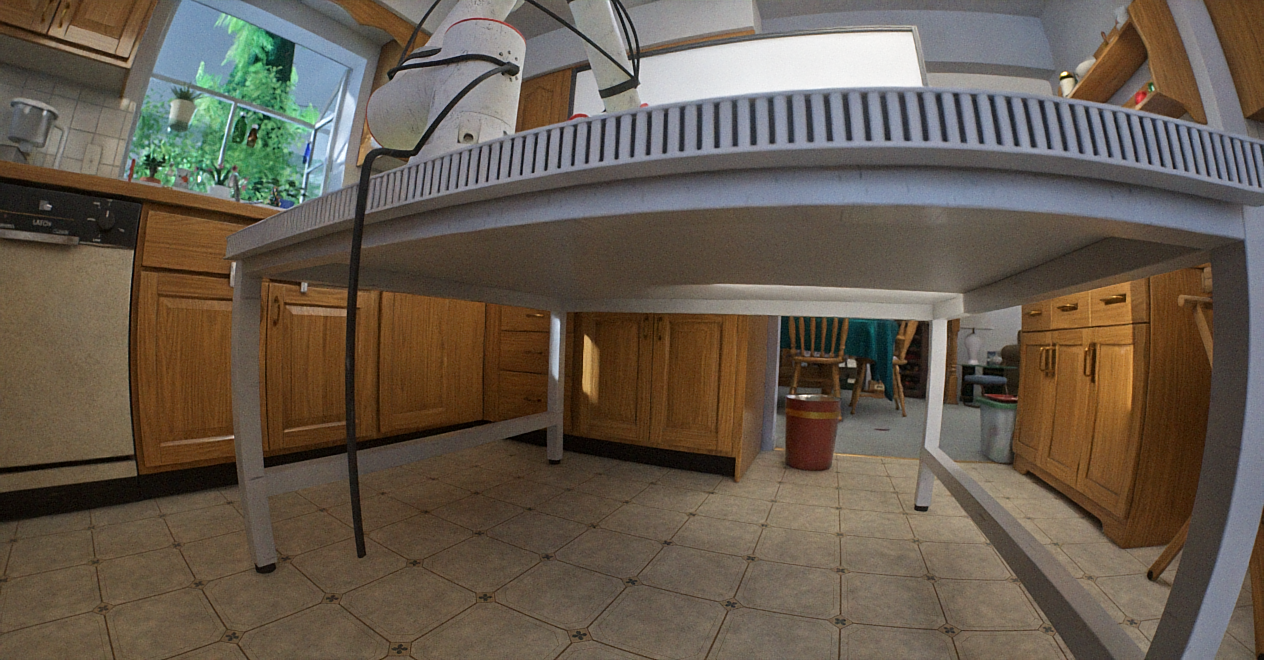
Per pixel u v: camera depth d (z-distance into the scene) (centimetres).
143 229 75.9
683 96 167.6
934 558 94.6
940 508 128.3
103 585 41.0
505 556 99.3
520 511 128.9
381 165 202.9
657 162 30.1
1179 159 14.8
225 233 99.8
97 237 61.7
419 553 94.5
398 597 74.7
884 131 24.0
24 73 44.2
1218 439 17.1
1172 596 18.3
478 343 214.7
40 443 46.7
